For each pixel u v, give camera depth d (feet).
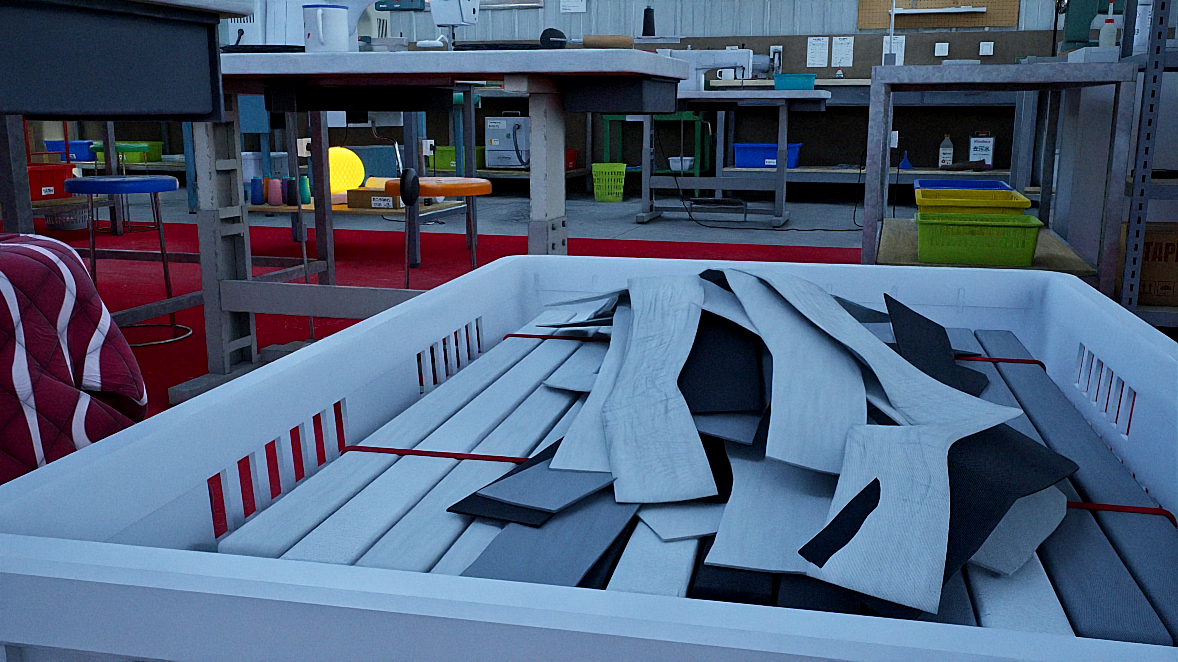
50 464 1.510
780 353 1.917
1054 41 18.399
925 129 25.220
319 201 10.783
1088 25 18.164
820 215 21.944
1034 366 2.637
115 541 1.550
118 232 18.121
